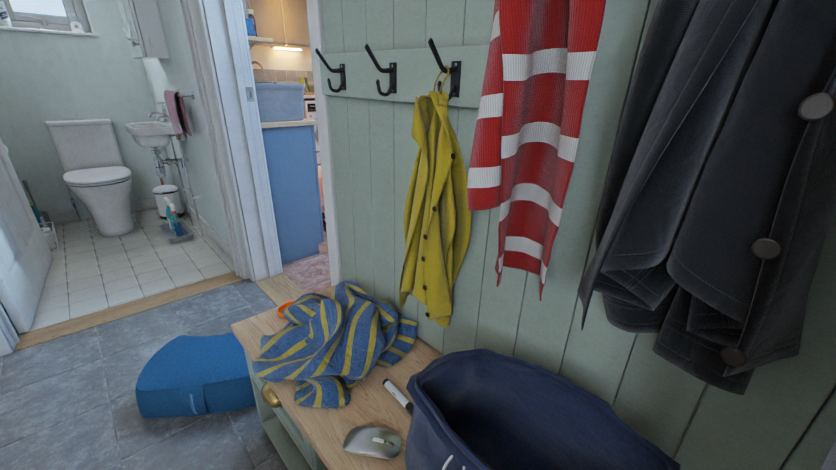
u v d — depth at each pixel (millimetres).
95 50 2697
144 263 2304
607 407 519
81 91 2715
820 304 396
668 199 326
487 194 538
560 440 608
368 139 926
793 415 439
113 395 1355
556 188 517
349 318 872
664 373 537
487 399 711
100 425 1239
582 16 411
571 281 610
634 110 364
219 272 2223
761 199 285
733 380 383
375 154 921
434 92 614
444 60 661
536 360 711
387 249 995
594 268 395
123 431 1220
